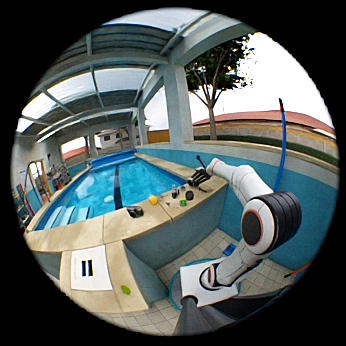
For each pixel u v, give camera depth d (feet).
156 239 1.741
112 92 5.652
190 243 2.742
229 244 2.732
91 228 1.247
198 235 2.861
